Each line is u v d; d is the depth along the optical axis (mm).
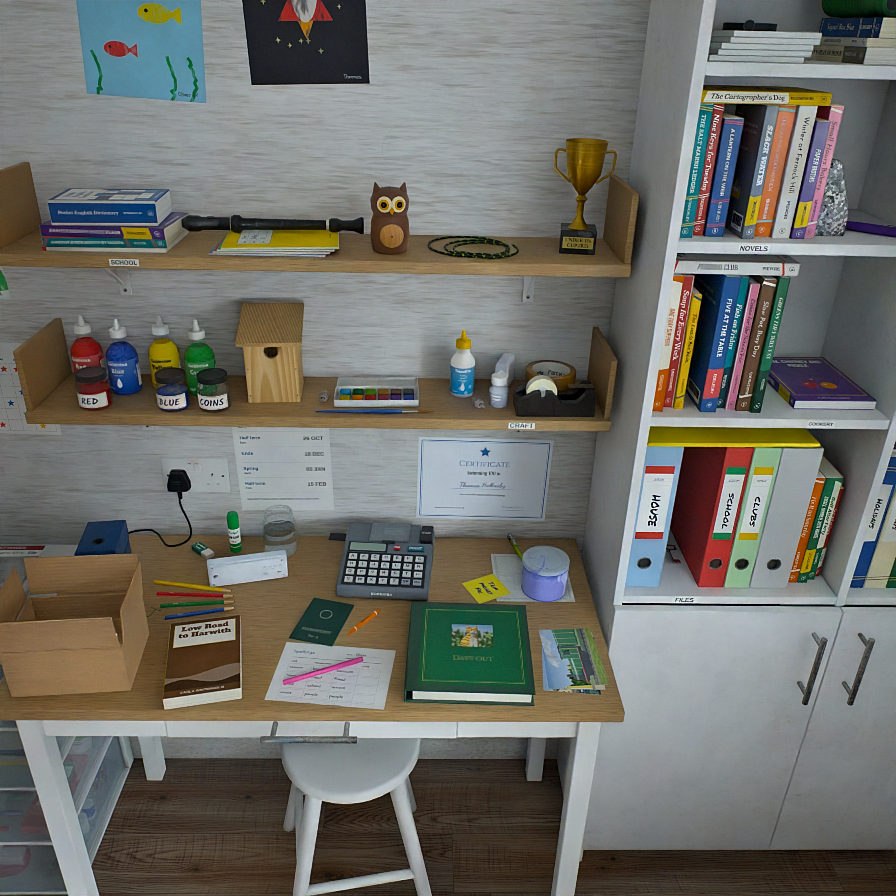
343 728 1447
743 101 1193
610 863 1931
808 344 1647
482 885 1874
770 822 1851
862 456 1495
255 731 1447
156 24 1383
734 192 1309
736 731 1715
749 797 1811
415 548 1714
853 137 1464
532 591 1648
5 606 1387
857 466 1512
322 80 1428
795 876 1912
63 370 1631
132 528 1853
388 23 1389
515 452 1779
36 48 1397
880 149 1449
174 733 1445
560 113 1461
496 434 1758
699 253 1349
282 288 1600
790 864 1939
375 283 1599
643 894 1863
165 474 1779
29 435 1739
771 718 1700
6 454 1759
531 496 1832
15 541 1863
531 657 1467
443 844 1965
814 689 1664
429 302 1619
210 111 1449
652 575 1581
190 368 1550
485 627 1536
